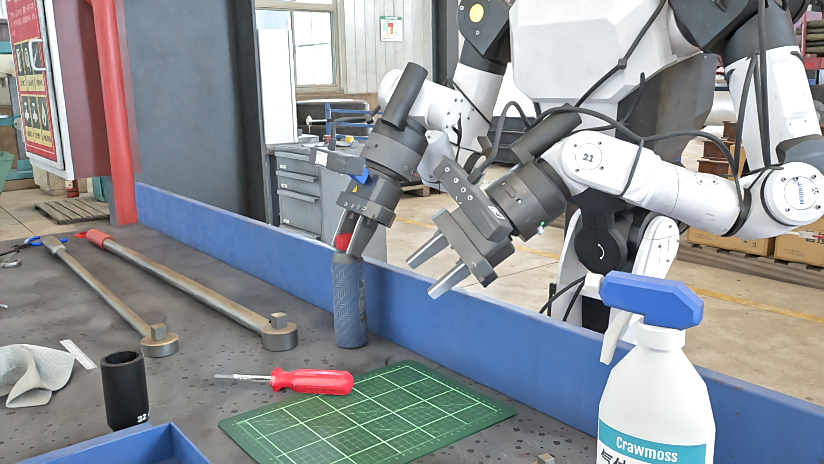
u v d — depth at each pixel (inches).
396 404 34.40
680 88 41.15
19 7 94.70
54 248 64.32
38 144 98.50
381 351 41.37
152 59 105.81
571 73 40.79
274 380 35.86
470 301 36.27
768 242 169.31
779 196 32.86
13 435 32.27
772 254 172.20
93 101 90.01
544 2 41.57
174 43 107.46
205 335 44.54
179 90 109.09
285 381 35.83
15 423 33.41
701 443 21.54
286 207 175.09
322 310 48.94
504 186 34.32
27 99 99.97
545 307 47.16
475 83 48.78
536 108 44.74
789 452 24.07
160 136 108.40
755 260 170.54
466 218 35.20
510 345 34.37
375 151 40.18
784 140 34.00
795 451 23.90
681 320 21.29
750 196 34.29
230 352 41.66
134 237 73.31
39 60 89.65
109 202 111.06
